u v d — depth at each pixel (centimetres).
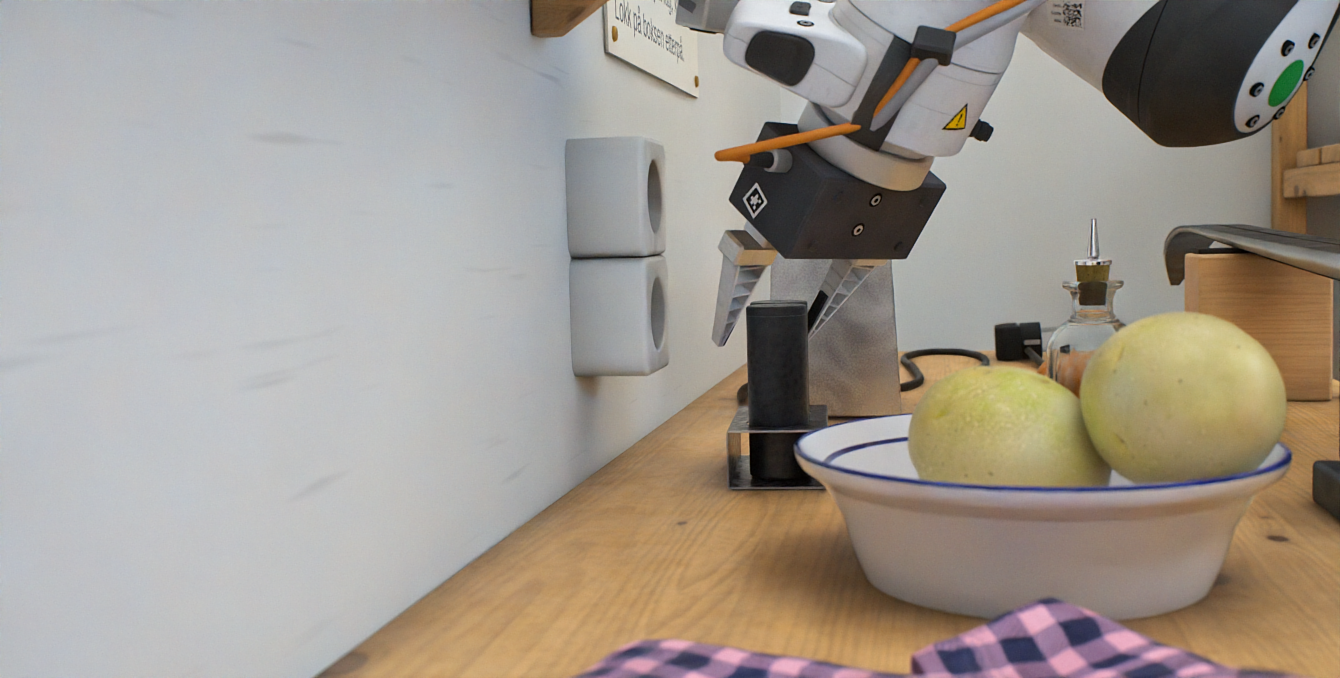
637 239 69.7
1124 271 160.7
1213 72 58.0
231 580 36.7
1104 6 60.9
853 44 60.8
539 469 64.9
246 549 37.5
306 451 41.2
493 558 55.1
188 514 34.7
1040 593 43.7
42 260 29.2
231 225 37.0
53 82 29.6
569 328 70.6
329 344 42.8
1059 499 41.3
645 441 84.6
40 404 29.0
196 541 35.0
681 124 102.2
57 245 29.7
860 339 90.9
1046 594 43.6
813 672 36.1
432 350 51.5
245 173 37.8
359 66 45.3
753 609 46.7
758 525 59.8
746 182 66.7
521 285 62.6
